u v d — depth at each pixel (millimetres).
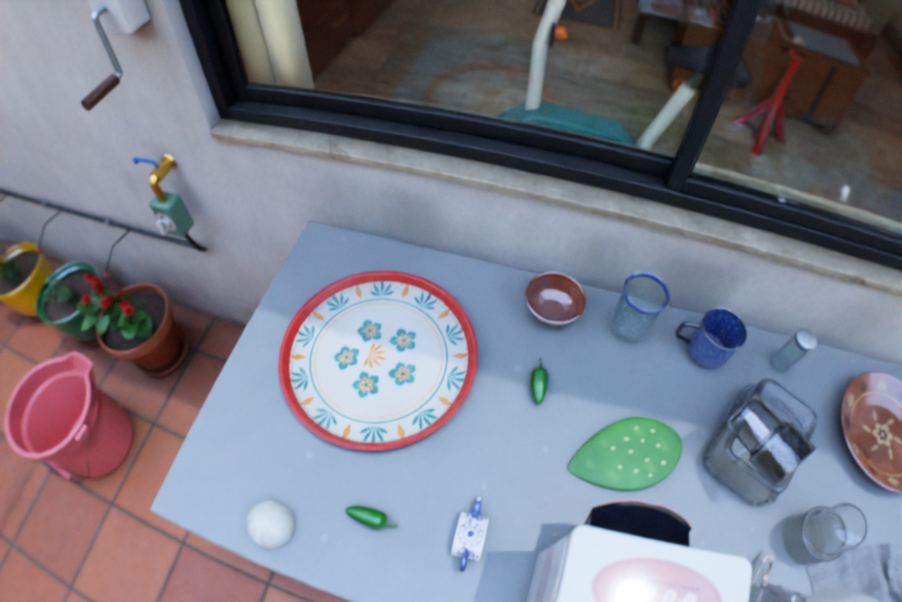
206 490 695
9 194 1511
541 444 748
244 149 975
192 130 971
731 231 790
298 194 1043
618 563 447
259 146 955
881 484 645
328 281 926
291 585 1248
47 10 787
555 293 888
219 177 1076
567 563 450
